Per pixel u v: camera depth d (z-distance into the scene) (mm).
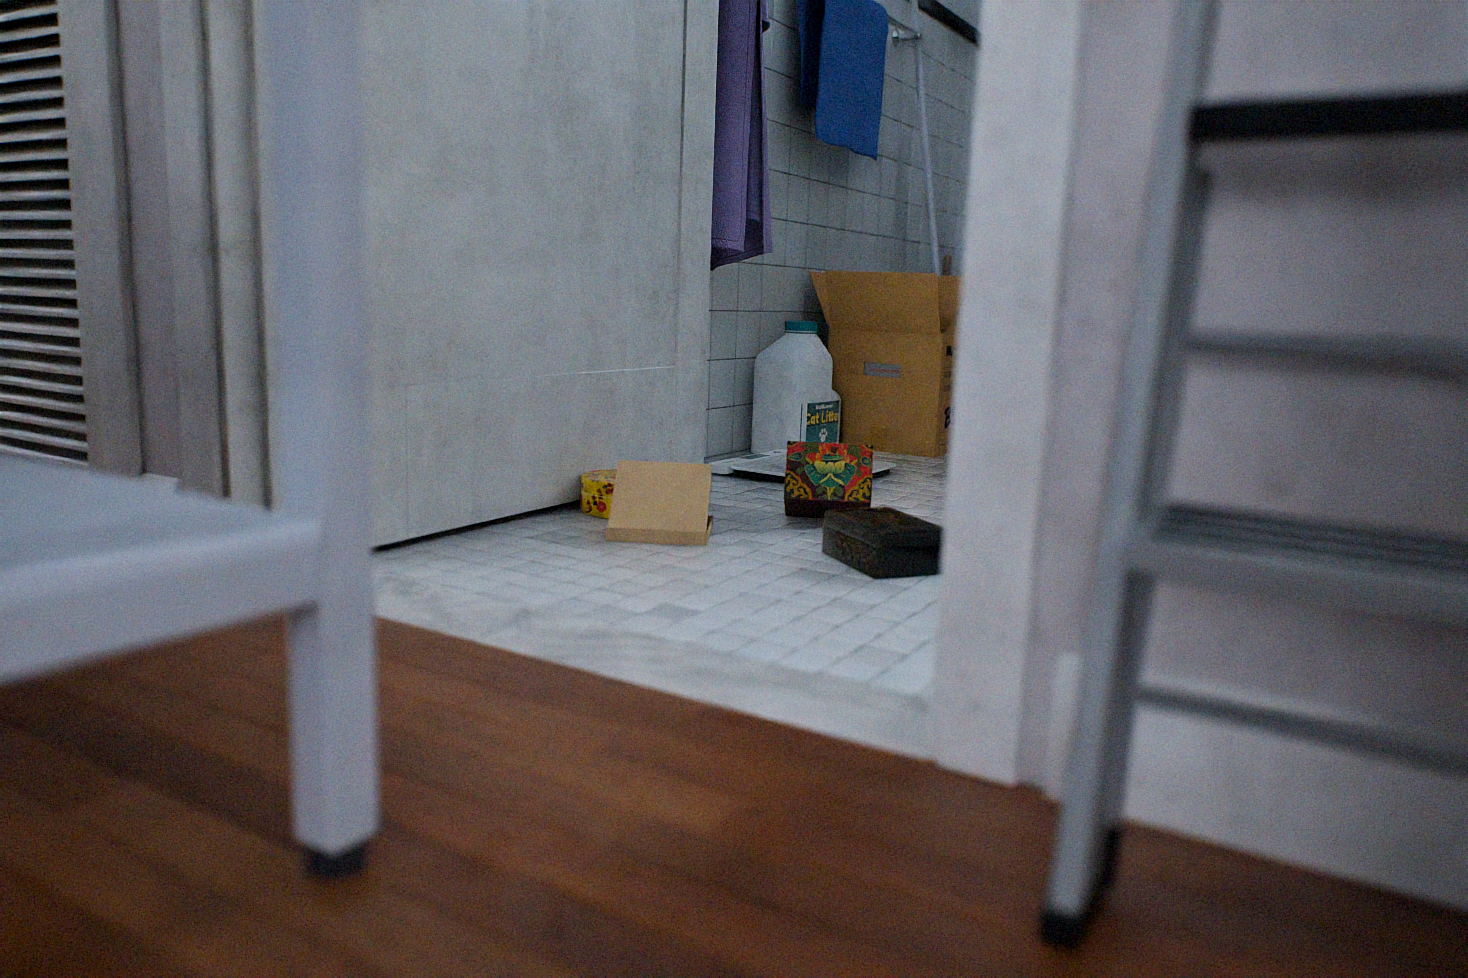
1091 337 777
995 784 843
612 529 1606
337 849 667
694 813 777
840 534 1532
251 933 616
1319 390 708
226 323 1291
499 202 1609
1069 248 777
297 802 676
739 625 1225
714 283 2396
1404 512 692
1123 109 747
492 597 1297
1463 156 652
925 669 1102
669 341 2048
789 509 1801
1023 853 739
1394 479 692
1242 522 627
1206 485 751
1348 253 689
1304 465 718
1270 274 714
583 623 1196
